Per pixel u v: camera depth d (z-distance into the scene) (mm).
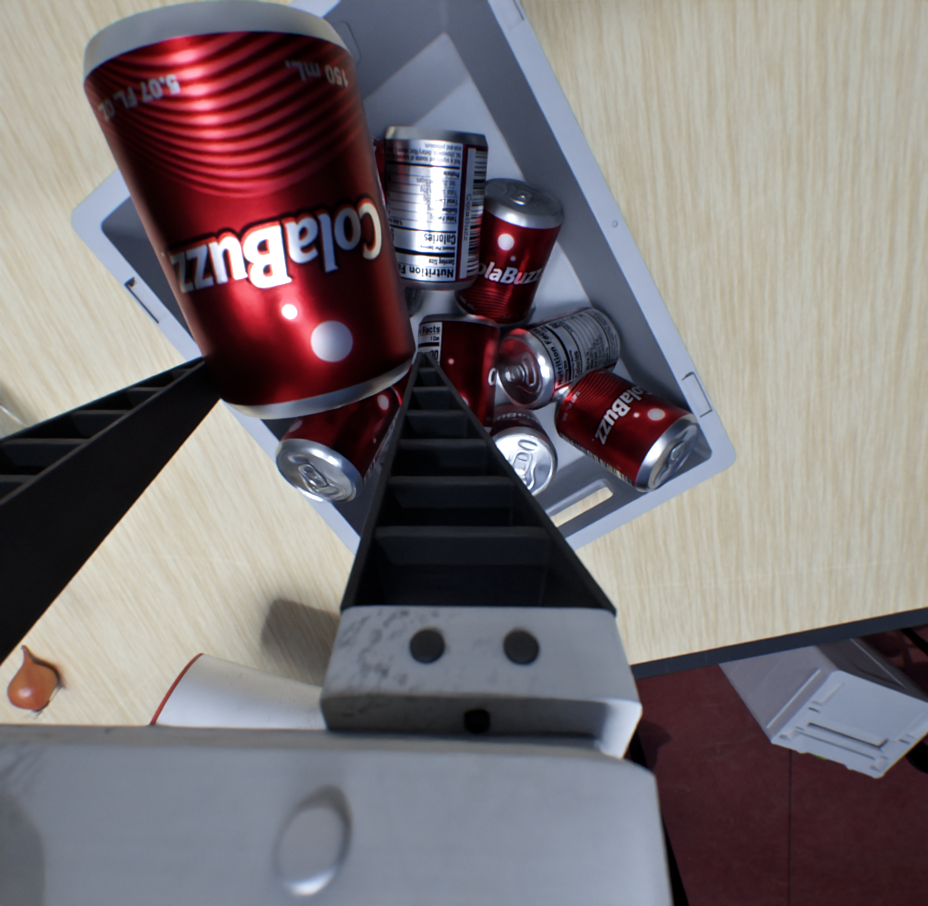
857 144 377
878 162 381
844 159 381
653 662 577
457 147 267
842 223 398
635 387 343
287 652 571
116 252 300
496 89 322
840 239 402
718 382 448
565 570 70
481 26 282
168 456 127
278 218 109
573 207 317
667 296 420
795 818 1935
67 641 567
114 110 101
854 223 398
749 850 2012
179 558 523
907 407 455
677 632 556
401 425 107
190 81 95
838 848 2004
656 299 308
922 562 519
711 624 551
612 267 315
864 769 1345
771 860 2036
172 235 112
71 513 96
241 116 99
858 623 553
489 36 279
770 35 352
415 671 54
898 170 383
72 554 97
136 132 101
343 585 535
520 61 263
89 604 547
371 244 126
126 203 293
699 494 490
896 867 2048
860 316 425
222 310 118
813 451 472
